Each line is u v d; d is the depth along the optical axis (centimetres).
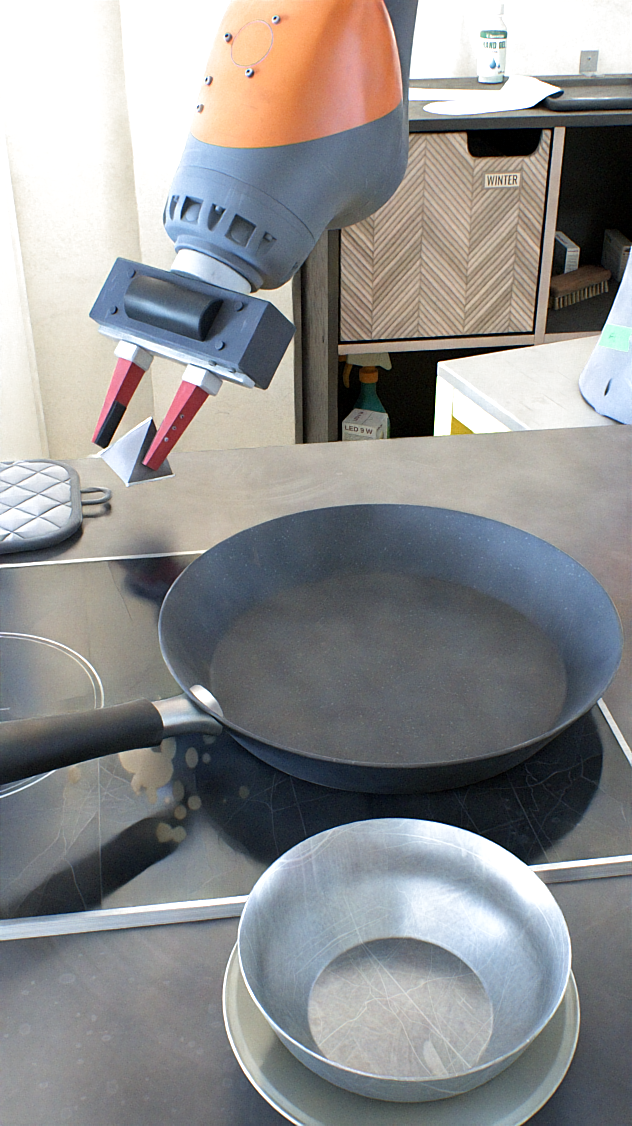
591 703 53.3
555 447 86.8
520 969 43.5
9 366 174.0
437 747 56.2
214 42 74.5
